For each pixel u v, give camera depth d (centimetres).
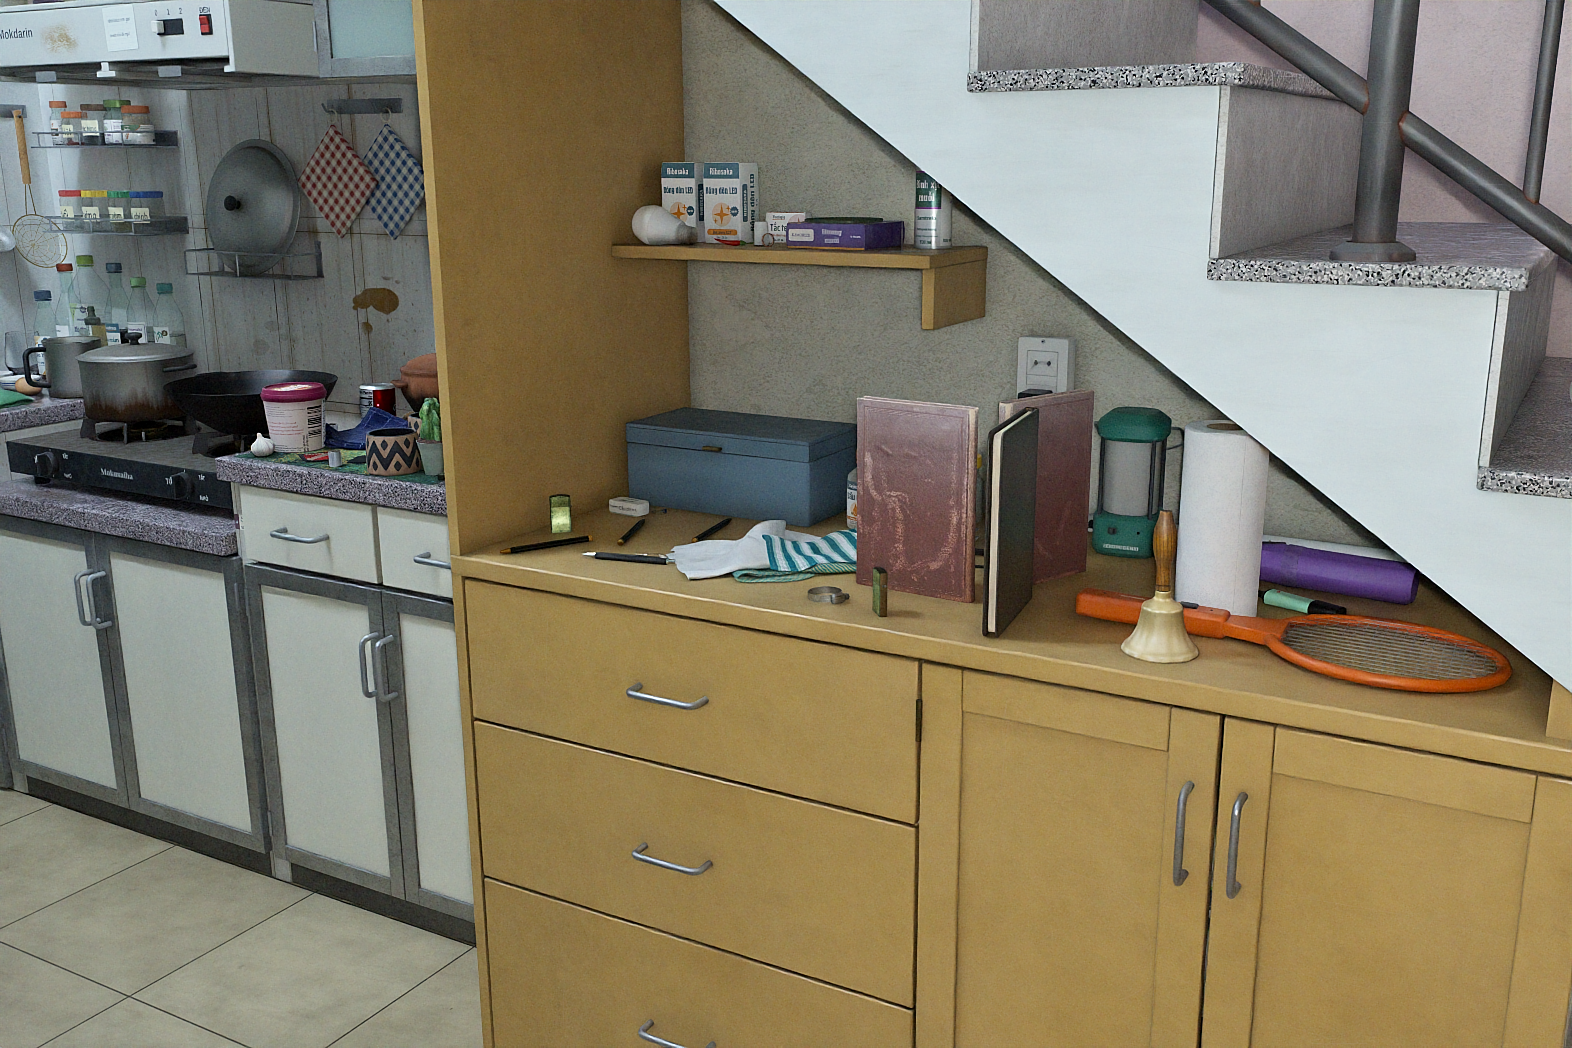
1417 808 141.7
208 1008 238.8
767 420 225.9
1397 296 132.6
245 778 276.8
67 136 338.7
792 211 225.5
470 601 199.5
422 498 234.6
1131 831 157.6
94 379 297.0
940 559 176.8
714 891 189.0
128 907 271.0
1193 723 150.8
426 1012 237.2
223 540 262.4
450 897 254.8
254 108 320.2
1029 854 164.7
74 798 311.2
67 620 294.6
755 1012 190.1
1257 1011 155.0
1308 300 136.5
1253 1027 155.6
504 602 196.3
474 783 206.9
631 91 218.9
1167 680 150.8
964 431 171.2
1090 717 156.5
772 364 233.5
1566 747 133.1
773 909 184.7
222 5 254.0
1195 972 157.0
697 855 189.1
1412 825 142.3
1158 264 142.8
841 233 204.0
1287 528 198.2
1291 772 146.7
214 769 281.1
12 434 306.7
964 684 163.4
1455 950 143.0
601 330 219.6
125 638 286.1
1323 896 148.5
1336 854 146.8
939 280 197.6
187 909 270.1
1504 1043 142.2
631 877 195.8
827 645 171.6
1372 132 133.2
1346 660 154.1
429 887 257.2
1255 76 137.9
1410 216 209.6
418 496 234.9
